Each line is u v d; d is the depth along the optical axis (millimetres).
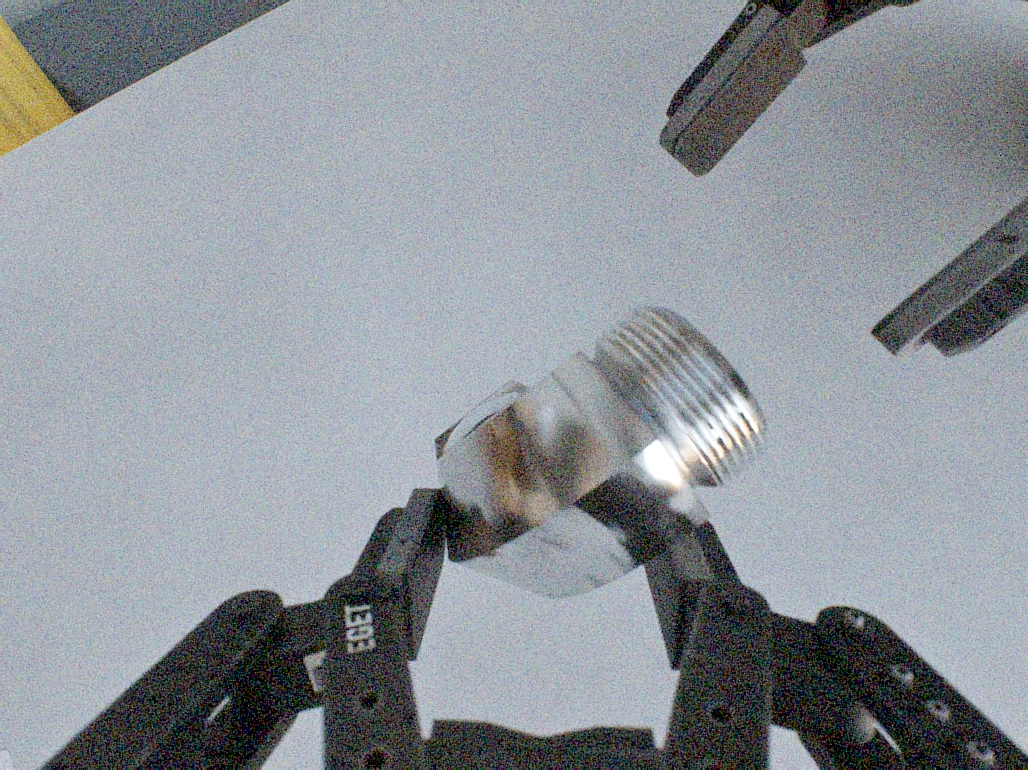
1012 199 414
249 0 878
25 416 343
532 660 272
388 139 462
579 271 389
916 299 108
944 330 108
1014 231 99
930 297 106
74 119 487
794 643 97
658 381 106
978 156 437
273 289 388
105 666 274
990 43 512
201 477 321
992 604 278
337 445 329
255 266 398
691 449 106
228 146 463
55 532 307
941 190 420
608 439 104
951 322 107
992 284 104
